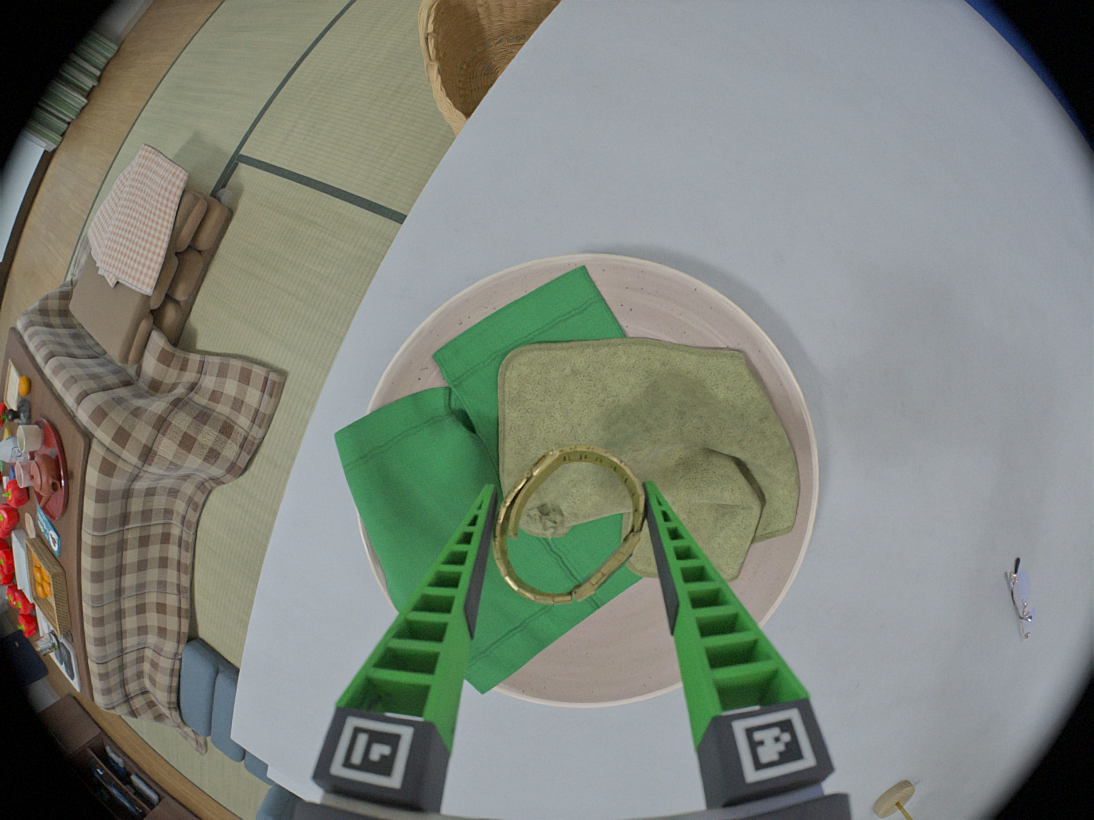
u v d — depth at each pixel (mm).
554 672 269
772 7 275
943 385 285
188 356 1024
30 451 654
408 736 82
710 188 285
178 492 1012
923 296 283
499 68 1006
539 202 288
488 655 265
